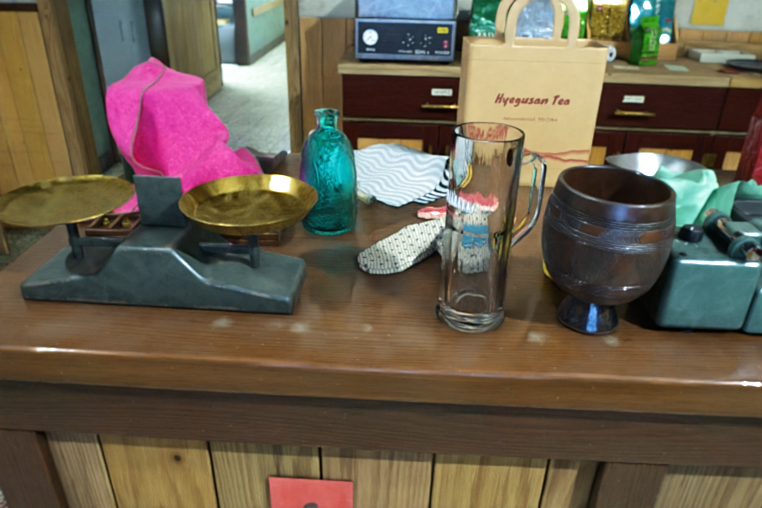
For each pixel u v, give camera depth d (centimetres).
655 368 59.1
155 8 439.6
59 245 80.1
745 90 202.6
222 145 89.8
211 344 61.2
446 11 197.3
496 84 95.7
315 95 255.5
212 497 74.0
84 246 73.6
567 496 70.9
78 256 69.5
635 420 62.3
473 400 59.8
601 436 63.5
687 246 62.7
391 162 108.3
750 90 202.5
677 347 62.3
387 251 78.3
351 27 242.0
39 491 72.3
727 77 201.0
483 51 93.4
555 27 100.5
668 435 63.0
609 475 66.3
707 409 58.9
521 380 58.3
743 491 69.3
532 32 206.2
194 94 95.2
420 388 59.4
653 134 211.3
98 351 59.8
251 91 570.7
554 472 69.2
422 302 69.2
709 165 214.7
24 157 275.0
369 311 67.3
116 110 91.6
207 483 72.9
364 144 219.1
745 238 59.9
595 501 68.6
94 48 347.6
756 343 63.2
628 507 68.5
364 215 91.0
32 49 252.1
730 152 213.5
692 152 214.3
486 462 69.0
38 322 63.9
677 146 212.8
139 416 65.5
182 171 94.7
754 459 64.0
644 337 63.8
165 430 66.2
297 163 111.7
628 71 204.9
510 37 92.3
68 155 273.6
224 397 63.6
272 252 79.6
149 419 65.6
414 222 89.1
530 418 62.8
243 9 658.5
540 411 62.3
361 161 110.0
